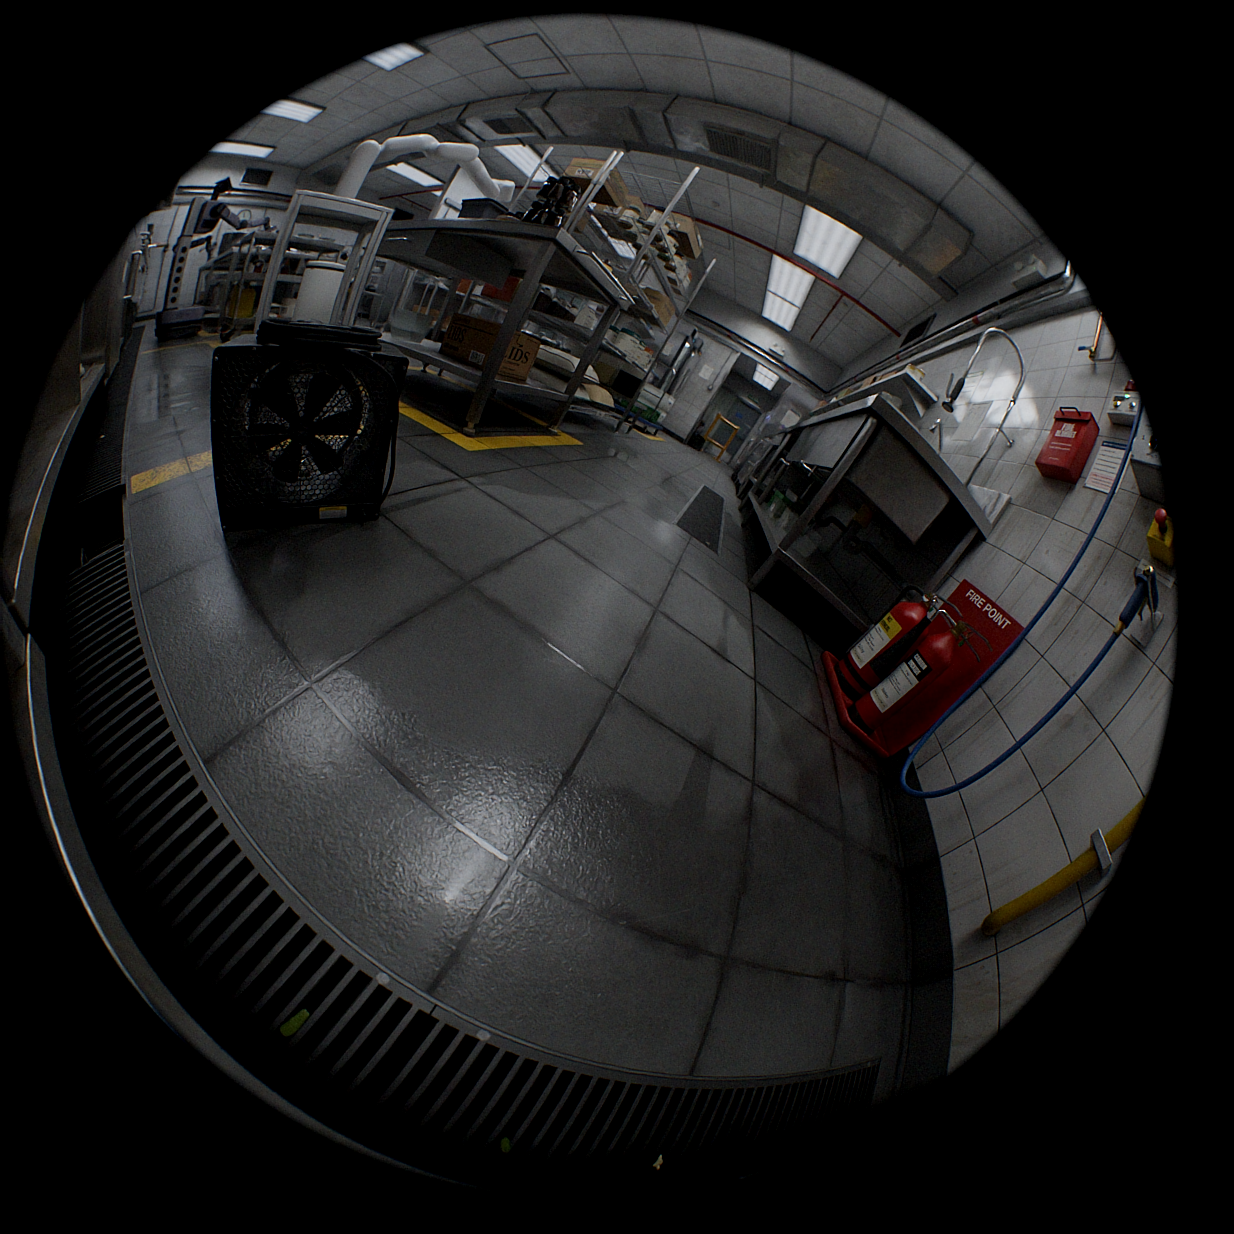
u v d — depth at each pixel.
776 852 0.398
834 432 1.071
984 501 0.700
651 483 1.743
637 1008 0.185
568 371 1.615
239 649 0.267
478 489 0.809
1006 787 0.311
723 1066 0.125
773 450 3.099
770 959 0.253
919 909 0.328
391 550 0.514
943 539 0.933
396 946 0.166
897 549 1.259
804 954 0.262
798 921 0.307
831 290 2.369
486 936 0.208
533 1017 0.157
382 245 0.792
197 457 0.389
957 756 0.508
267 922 0.118
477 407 1.034
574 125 0.997
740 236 2.263
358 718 0.307
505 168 2.160
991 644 0.532
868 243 1.225
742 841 0.397
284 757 0.232
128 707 0.130
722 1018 0.182
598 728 0.454
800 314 3.482
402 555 0.519
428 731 0.341
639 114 0.736
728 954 0.254
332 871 0.187
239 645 0.270
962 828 0.371
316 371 0.330
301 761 0.240
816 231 1.507
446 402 1.335
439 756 0.326
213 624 0.260
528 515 0.821
